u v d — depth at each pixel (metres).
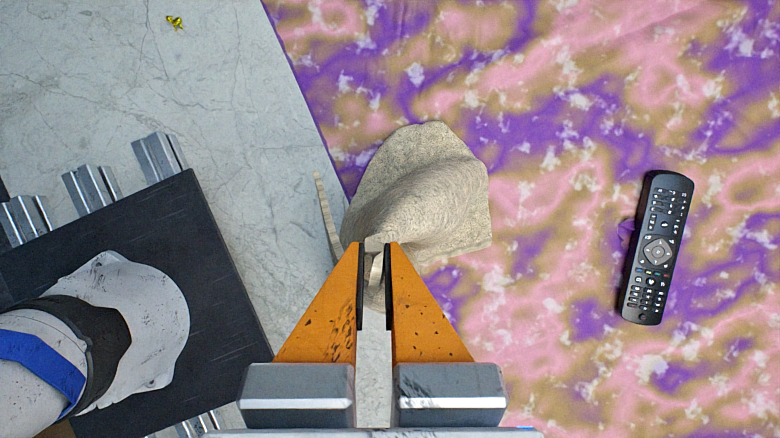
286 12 0.512
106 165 0.538
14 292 0.515
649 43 0.470
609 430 0.516
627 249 0.496
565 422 0.520
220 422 0.546
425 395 0.096
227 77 0.524
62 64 0.539
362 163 0.518
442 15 0.498
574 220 0.503
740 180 0.486
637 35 0.478
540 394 0.520
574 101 0.494
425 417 0.099
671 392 0.508
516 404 0.523
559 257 0.507
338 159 0.520
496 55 0.488
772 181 0.483
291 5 0.511
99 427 0.519
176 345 0.488
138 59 0.531
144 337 0.435
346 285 0.134
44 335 0.338
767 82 0.476
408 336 0.116
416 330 0.118
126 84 0.535
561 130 0.497
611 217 0.499
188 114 0.531
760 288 0.492
